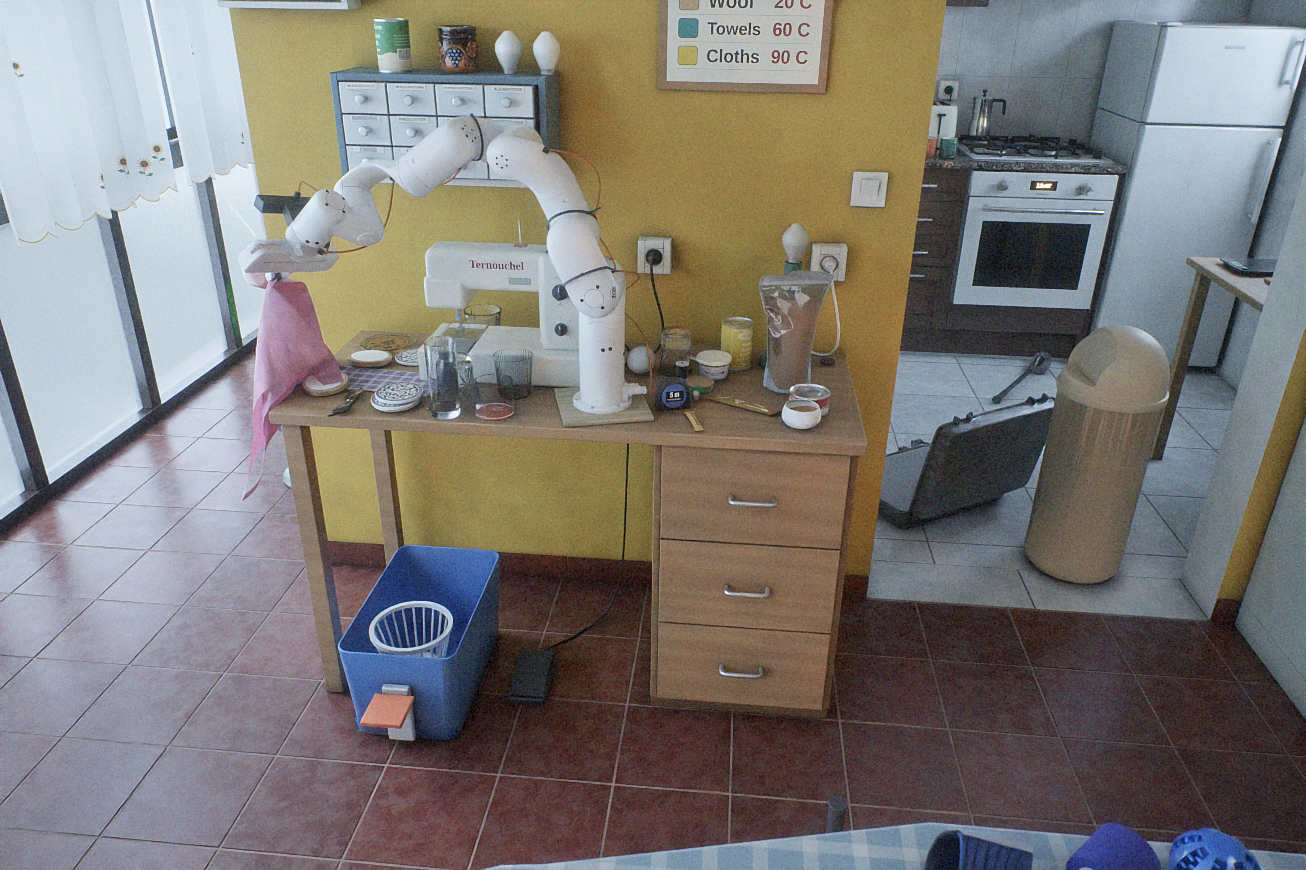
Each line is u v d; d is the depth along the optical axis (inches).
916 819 78.46
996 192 159.25
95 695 90.73
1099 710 90.52
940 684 93.61
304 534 83.86
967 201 162.70
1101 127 170.60
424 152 71.10
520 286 81.84
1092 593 107.95
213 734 86.26
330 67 87.60
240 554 113.10
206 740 85.57
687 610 83.23
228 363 166.83
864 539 103.50
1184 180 155.32
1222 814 79.31
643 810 78.96
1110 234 163.83
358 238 74.68
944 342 175.63
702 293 93.38
